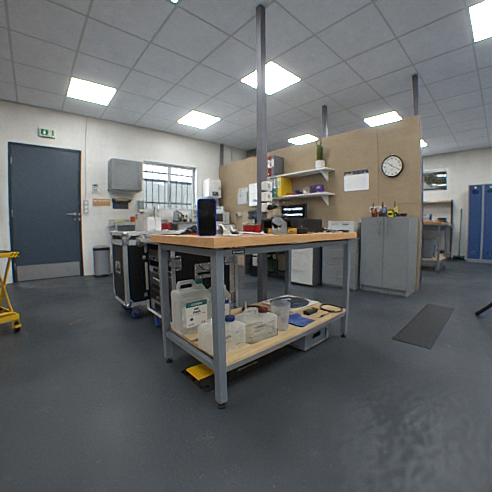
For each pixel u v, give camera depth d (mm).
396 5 1918
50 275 3804
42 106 3549
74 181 3985
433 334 1770
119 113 4031
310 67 2903
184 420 999
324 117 3912
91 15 1991
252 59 2764
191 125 4746
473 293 2829
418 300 2656
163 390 1201
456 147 5589
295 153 4356
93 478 710
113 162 4129
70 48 2381
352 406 1072
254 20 2163
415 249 2964
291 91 3504
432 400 1066
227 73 3047
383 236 2945
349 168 3653
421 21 2066
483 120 4036
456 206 6016
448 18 1999
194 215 5445
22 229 3521
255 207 5147
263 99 2039
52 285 3373
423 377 1252
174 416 1020
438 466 738
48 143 3680
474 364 1330
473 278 3675
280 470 767
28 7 1832
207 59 2746
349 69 2903
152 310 2023
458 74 2813
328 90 3438
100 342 1698
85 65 2687
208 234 1125
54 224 3819
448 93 3270
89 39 2282
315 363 1472
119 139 4433
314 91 3483
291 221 1595
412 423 939
